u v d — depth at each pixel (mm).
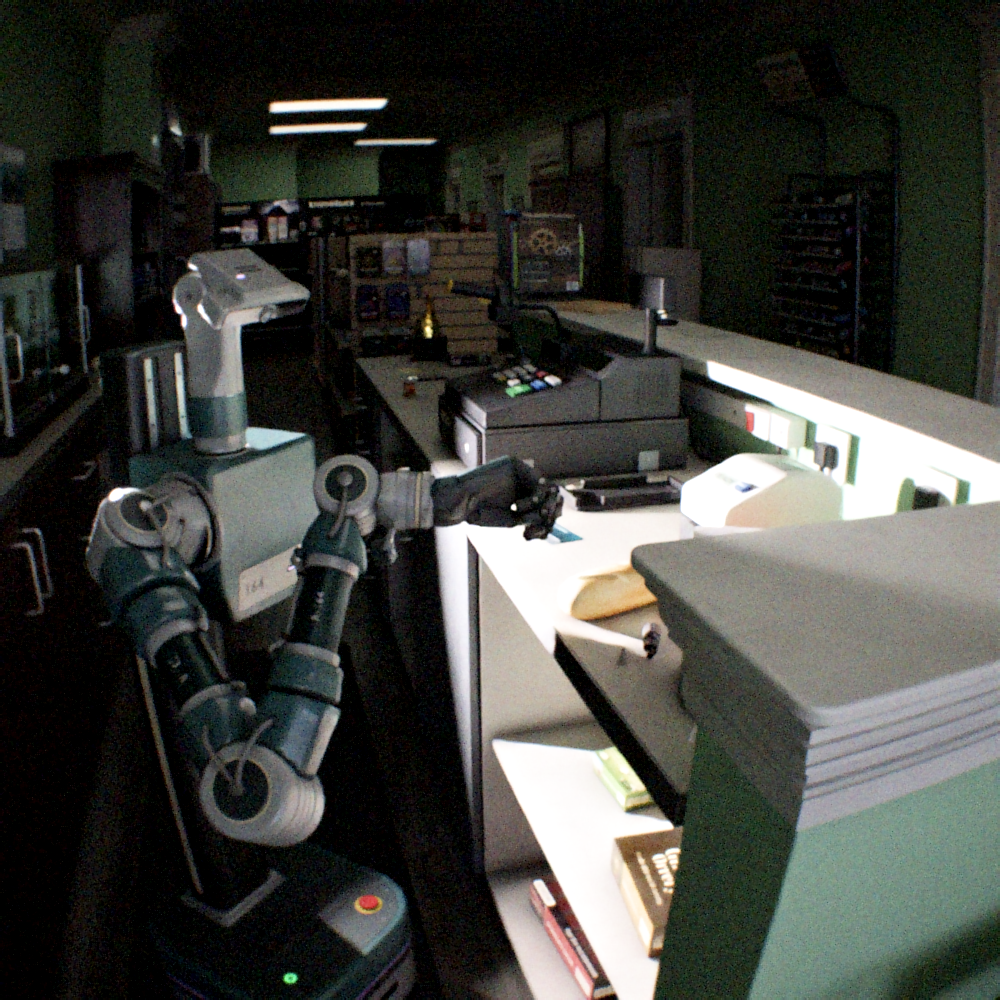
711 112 4952
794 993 555
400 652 2784
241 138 9807
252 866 1326
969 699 436
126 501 881
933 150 3137
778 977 539
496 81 6832
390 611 2740
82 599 2031
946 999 658
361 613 3069
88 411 2267
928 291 3354
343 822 1919
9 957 1036
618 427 1529
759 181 4567
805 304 4021
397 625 2714
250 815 702
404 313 4255
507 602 1433
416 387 2409
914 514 684
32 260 2882
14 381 1728
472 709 1492
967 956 635
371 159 12124
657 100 5573
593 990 1236
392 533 924
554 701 1518
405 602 2744
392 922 1306
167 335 5081
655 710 787
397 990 1325
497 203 10566
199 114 7556
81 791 1723
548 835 1238
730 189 4895
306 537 841
